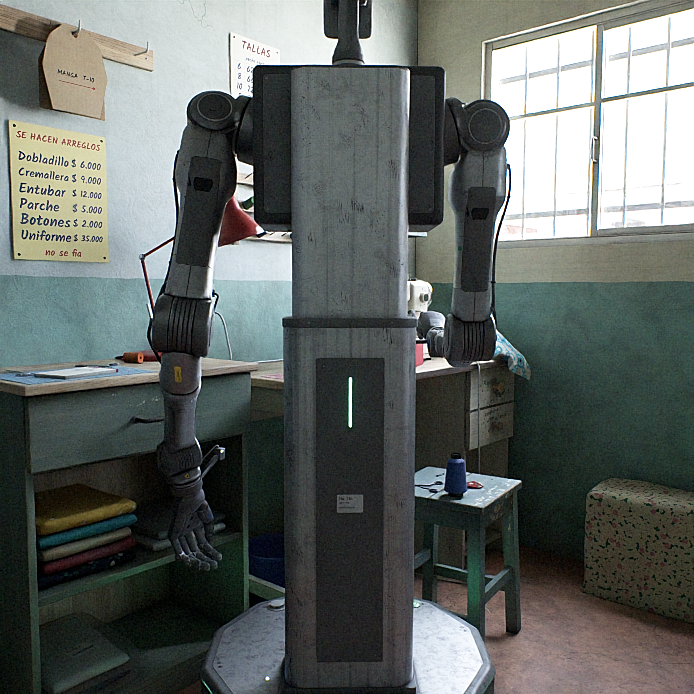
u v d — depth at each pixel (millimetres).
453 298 1466
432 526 2096
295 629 1226
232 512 1843
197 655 1741
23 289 1694
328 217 1179
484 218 1398
